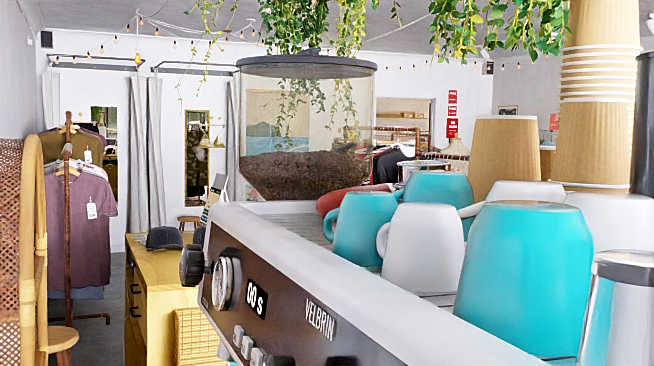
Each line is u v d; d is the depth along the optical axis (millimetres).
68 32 7350
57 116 7228
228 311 644
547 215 325
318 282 433
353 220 515
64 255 3728
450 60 9223
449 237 438
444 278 434
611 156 556
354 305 377
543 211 326
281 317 492
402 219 445
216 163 8149
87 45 7480
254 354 530
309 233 659
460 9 5543
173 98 7885
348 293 391
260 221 641
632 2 649
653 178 436
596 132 557
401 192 608
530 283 320
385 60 8868
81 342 4592
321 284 427
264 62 879
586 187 557
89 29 7241
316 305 429
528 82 8798
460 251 444
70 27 7127
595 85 648
